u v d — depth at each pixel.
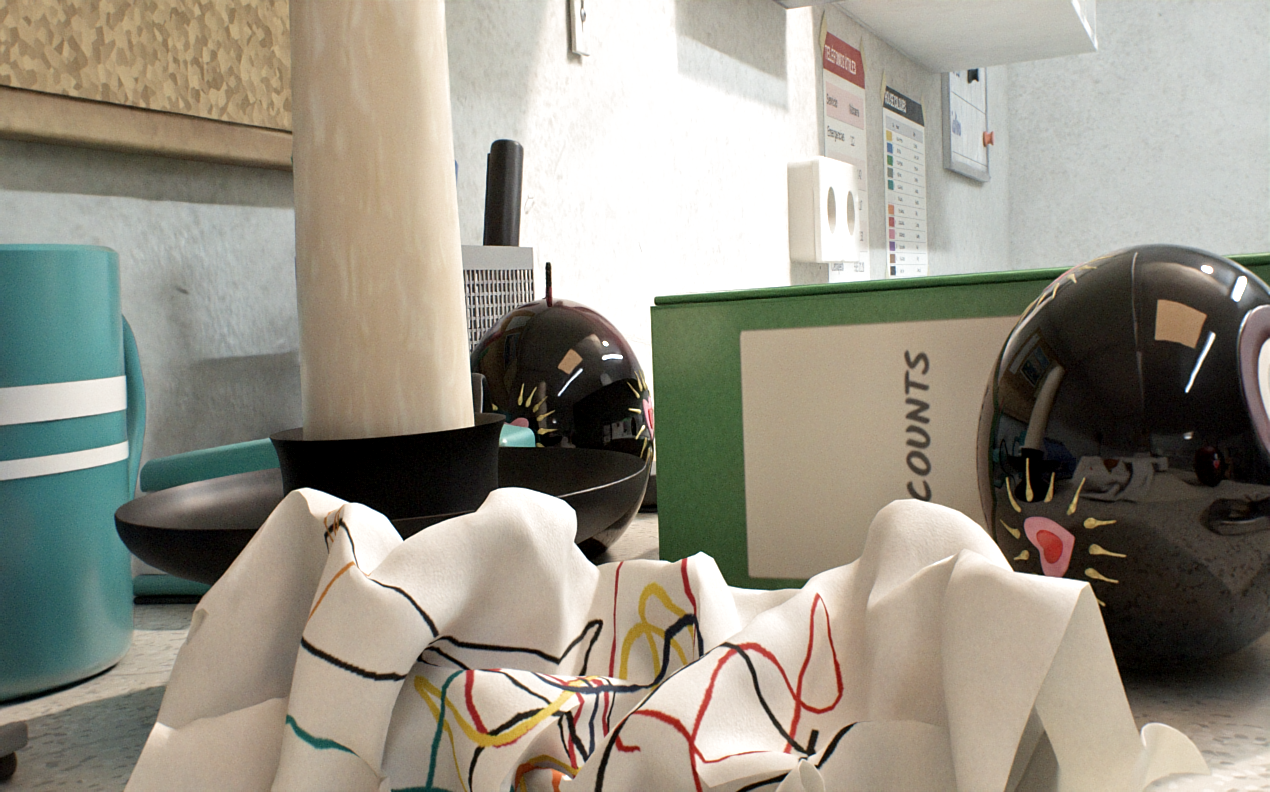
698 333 0.434
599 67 0.974
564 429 0.500
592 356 0.510
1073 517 0.316
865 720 0.208
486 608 0.226
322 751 0.203
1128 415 0.308
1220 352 0.308
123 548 0.414
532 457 0.416
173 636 0.452
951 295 0.403
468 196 0.794
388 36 0.335
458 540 0.216
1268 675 0.336
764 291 0.428
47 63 0.488
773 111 1.373
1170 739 0.188
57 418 0.388
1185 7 2.901
